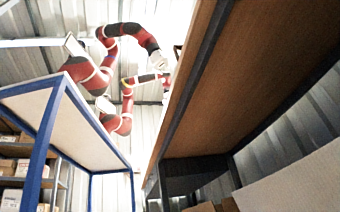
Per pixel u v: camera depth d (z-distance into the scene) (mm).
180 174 1085
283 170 267
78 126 737
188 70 524
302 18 394
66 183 1864
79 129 758
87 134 804
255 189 338
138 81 1499
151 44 870
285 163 851
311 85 604
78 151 950
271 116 836
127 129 1371
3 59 1727
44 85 480
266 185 308
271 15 387
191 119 766
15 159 1845
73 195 1800
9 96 483
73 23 1617
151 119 2750
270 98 718
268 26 415
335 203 180
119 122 1292
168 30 1914
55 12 1486
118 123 1284
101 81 926
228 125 871
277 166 890
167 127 794
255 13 381
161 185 978
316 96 679
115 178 2067
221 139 1010
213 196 1626
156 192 1489
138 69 2183
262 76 588
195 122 793
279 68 562
